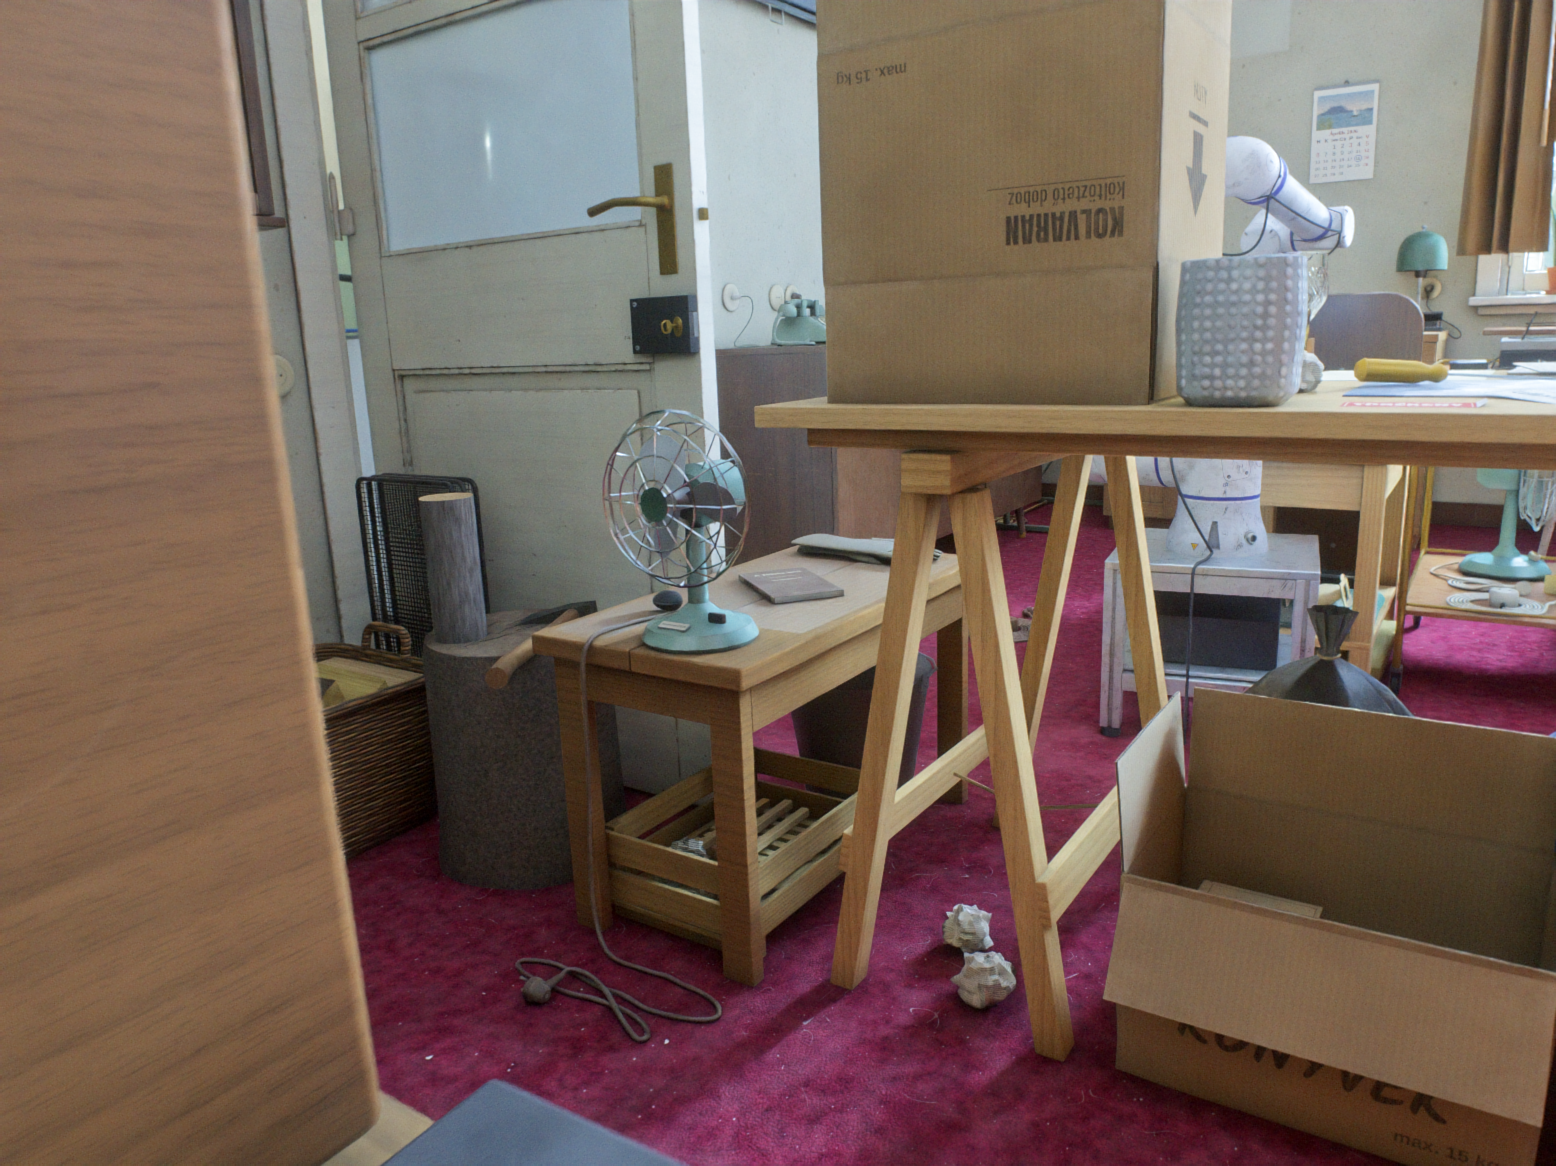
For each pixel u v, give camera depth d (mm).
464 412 2118
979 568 1189
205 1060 250
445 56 1966
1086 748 2193
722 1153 1143
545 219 1913
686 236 1731
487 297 2009
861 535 3155
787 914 1531
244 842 253
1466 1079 983
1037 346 1086
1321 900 1344
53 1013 221
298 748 263
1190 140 1059
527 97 1877
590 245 1845
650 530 1921
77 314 213
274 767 258
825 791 1885
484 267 1998
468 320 2051
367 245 2168
